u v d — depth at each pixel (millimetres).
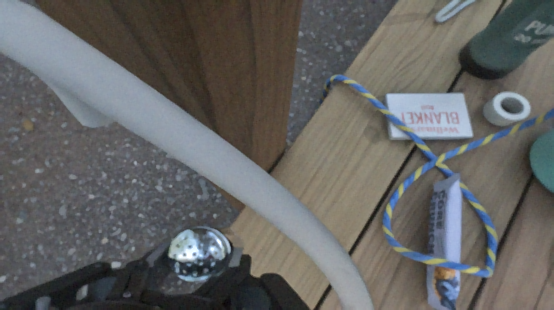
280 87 243
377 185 421
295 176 429
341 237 400
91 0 109
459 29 501
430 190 417
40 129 1353
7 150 1323
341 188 421
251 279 183
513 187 415
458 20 507
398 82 472
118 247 1175
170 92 161
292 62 231
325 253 62
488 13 510
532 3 353
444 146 437
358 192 419
